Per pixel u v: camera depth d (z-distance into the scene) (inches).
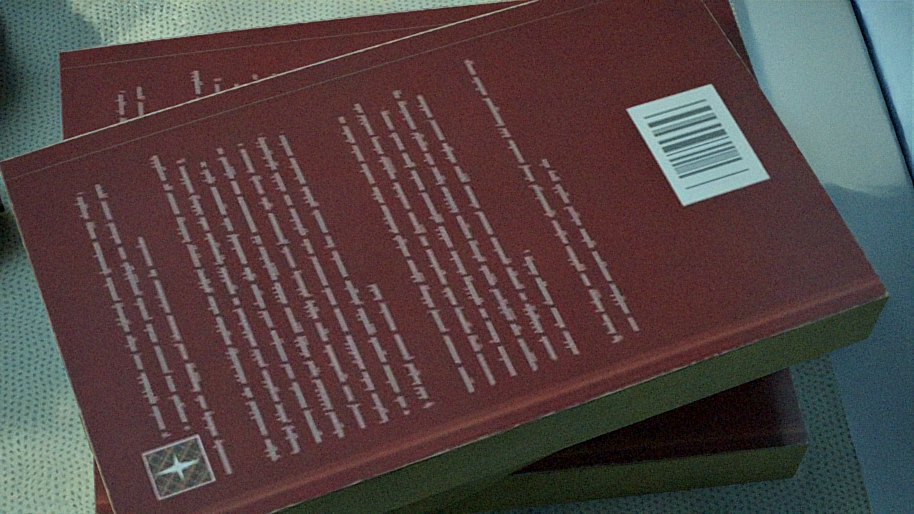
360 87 15.20
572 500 16.35
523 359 13.82
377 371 13.73
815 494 16.53
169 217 14.42
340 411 13.54
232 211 14.47
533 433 13.76
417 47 15.45
